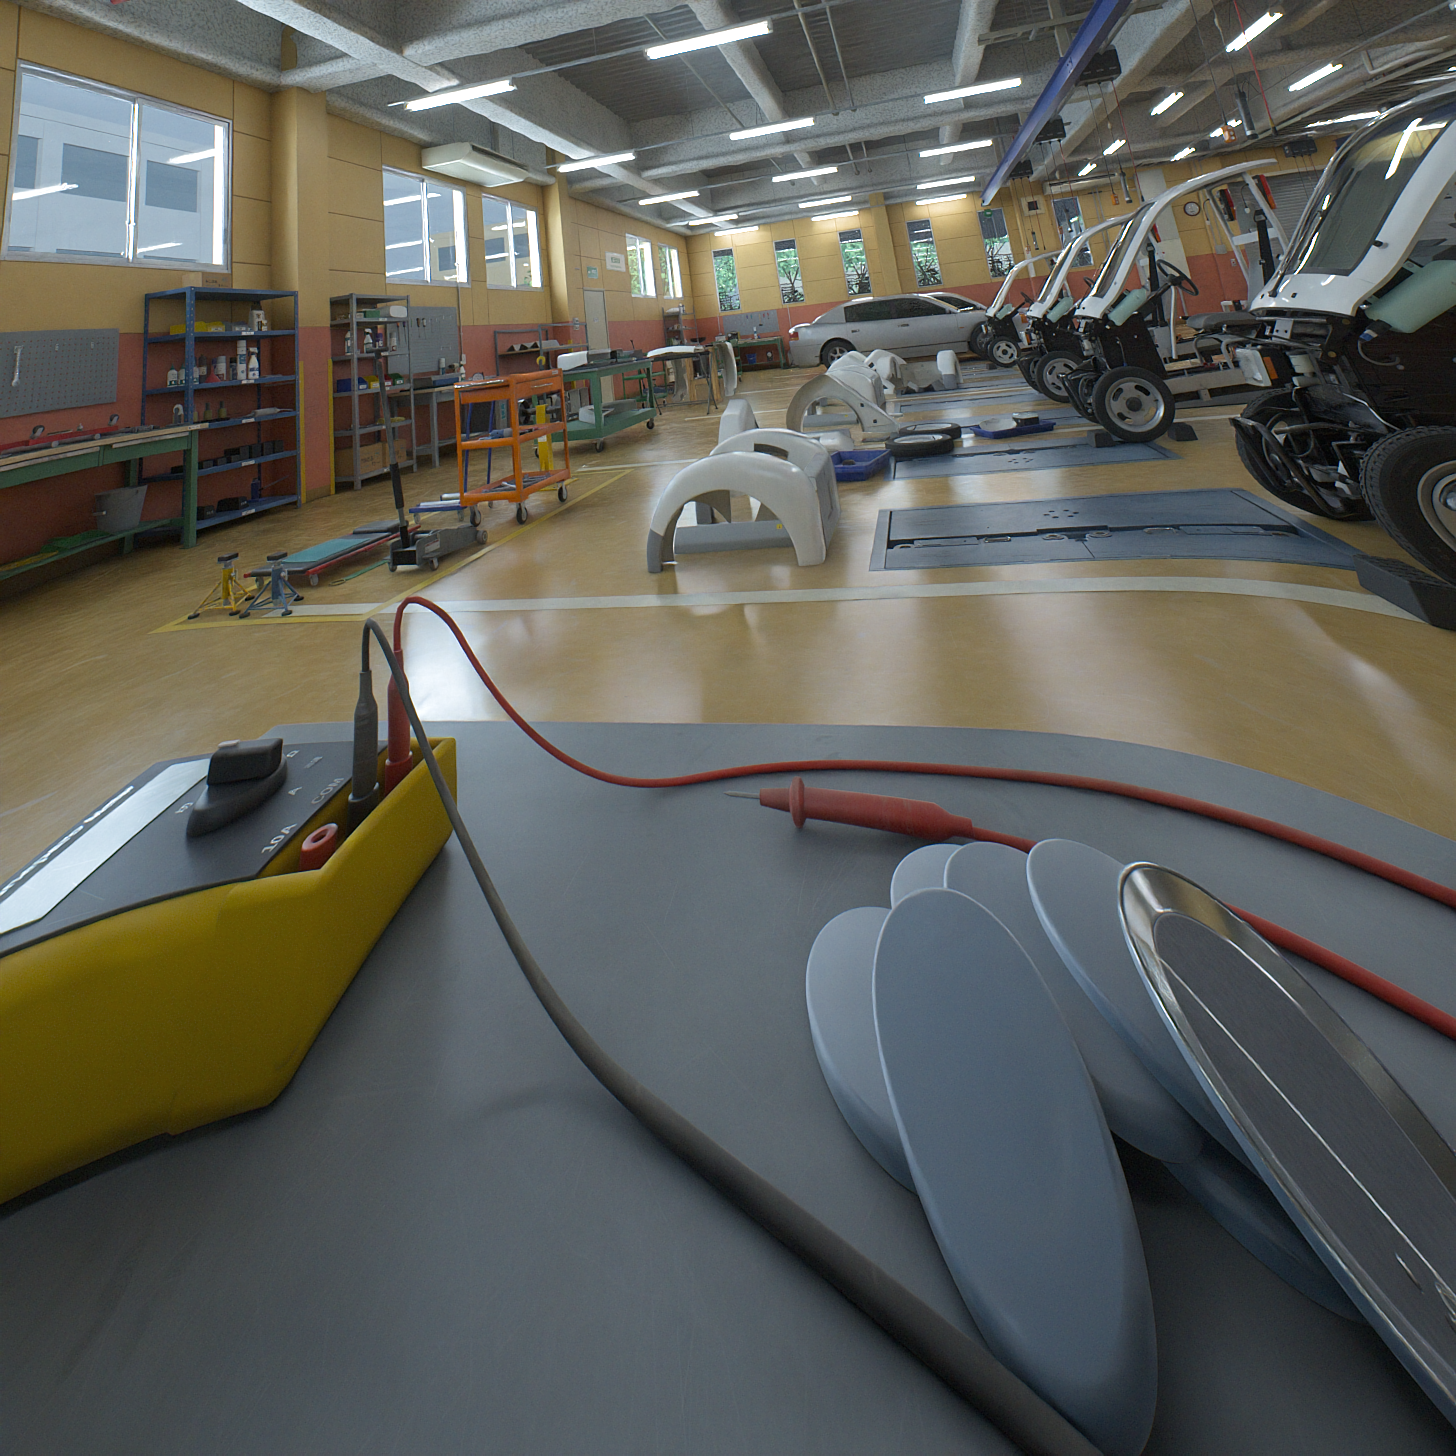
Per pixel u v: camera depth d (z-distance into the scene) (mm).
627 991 297
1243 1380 243
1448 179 2581
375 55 6939
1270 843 353
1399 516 2398
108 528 5104
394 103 8121
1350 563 2692
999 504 3802
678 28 9767
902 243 19821
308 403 6908
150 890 341
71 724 2726
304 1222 281
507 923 302
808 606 2726
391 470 3872
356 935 327
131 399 5661
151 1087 317
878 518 3819
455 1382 249
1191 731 1771
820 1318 241
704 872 337
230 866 335
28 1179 325
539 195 12907
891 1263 246
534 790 410
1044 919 285
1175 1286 249
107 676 3053
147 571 4698
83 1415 279
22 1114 328
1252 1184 260
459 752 459
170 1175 308
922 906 282
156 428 5208
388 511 5743
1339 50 10672
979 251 19267
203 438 6167
